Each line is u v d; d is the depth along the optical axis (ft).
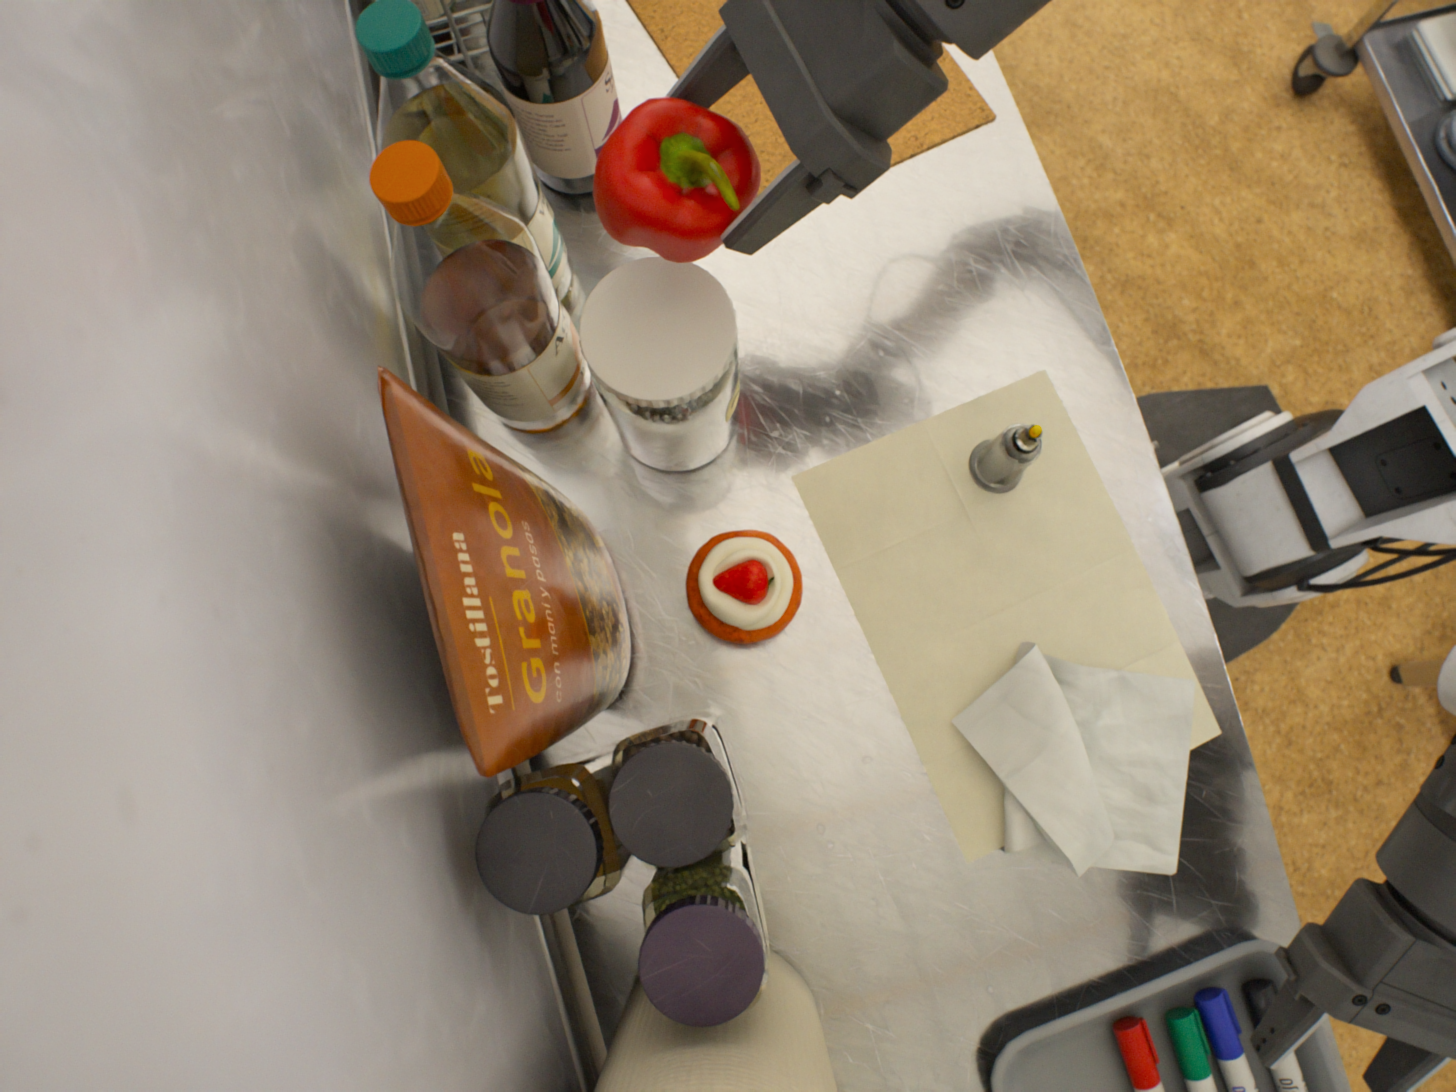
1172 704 1.936
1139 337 5.184
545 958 1.637
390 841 1.123
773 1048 1.306
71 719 0.613
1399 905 1.416
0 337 0.633
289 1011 0.778
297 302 1.282
